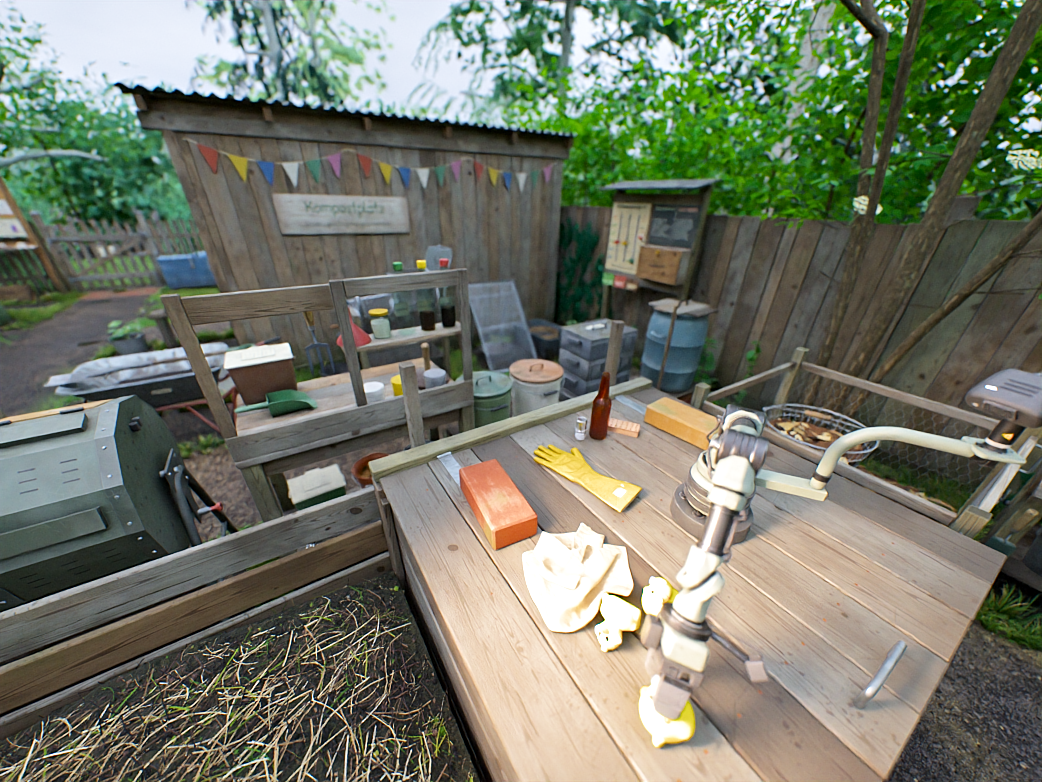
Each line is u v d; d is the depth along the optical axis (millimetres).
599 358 2349
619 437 1255
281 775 684
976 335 2108
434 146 3484
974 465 2242
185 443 2825
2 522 989
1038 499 1542
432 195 3667
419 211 3666
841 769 530
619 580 779
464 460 1137
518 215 4226
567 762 533
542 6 10243
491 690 610
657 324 2661
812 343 2777
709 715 584
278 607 1119
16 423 1106
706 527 555
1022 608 1617
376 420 1492
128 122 10545
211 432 2956
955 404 2243
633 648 668
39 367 4000
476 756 896
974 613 733
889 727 572
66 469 1062
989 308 2045
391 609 1066
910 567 823
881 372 2051
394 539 1114
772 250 2842
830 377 1877
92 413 1171
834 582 789
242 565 1001
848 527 921
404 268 3819
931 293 2211
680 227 3176
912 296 2322
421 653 951
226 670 866
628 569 805
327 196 3215
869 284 2430
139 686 843
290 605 1139
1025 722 1366
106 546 1113
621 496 976
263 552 1017
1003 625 1640
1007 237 1938
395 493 1009
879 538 892
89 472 1078
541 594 747
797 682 624
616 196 3642
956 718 1373
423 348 1758
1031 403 560
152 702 815
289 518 1018
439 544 863
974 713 1387
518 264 4490
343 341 1300
